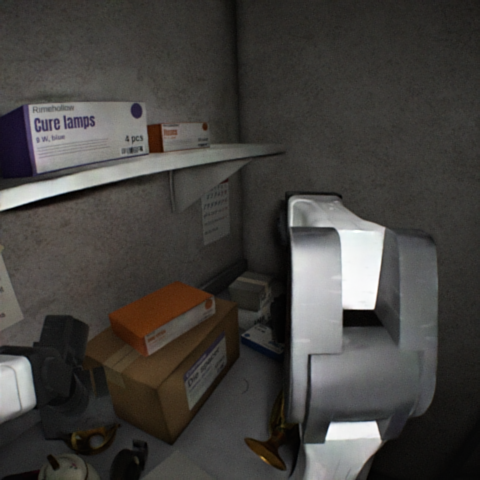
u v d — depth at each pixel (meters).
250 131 1.008
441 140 0.703
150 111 0.695
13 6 0.355
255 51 0.886
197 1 0.713
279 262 1.135
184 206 0.816
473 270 0.765
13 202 0.244
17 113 0.290
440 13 0.564
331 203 0.300
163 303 0.626
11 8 0.354
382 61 0.706
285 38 0.819
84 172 0.303
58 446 0.507
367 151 0.828
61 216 0.567
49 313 0.579
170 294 0.660
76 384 0.350
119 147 0.416
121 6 0.537
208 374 0.627
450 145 0.694
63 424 0.399
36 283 0.544
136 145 0.442
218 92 0.888
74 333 0.382
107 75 0.571
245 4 0.832
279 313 0.469
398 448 1.119
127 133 0.422
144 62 0.639
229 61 0.896
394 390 0.160
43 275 0.555
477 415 0.876
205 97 0.846
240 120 1.012
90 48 0.517
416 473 1.107
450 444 0.972
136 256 0.761
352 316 0.917
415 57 0.654
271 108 0.937
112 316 0.583
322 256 0.171
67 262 0.598
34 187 0.259
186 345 0.570
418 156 0.753
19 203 0.250
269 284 0.881
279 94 0.904
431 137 0.715
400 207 0.832
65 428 0.397
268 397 0.644
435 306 0.162
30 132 0.297
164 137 0.498
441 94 0.657
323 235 0.176
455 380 0.894
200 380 0.598
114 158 0.413
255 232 1.146
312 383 0.165
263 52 0.874
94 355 0.540
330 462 0.199
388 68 0.705
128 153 0.433
